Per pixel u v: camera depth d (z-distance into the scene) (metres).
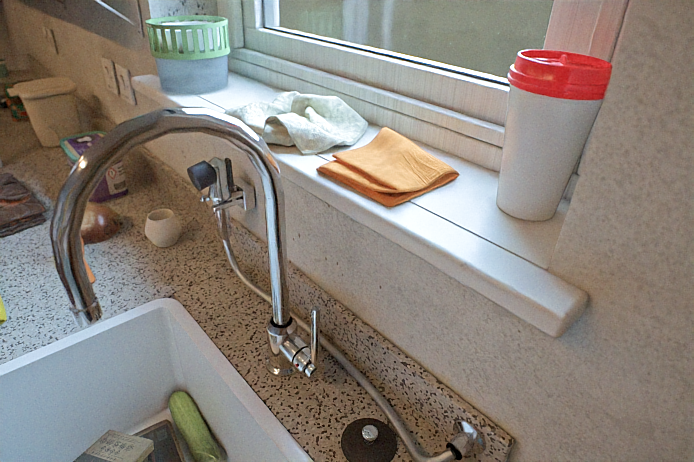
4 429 0.622
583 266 0.351
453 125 0.568
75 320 0.392
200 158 0.873
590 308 0.358
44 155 1.234
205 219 0.919
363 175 0.492
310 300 0.686
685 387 0.318
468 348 0.482
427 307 0.510
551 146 0.392
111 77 1.121
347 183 0.495
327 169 0.506
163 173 1.033
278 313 0.572
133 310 0.710
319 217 0.619
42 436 0.669
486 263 0.379
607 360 0.361
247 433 0.602
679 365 0.317
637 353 0.339
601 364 0.366
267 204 0.490
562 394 0.406
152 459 0.704
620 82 0.287
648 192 0.297
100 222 0.864
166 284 0.775
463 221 0.438
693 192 0.276
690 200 0.279
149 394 0.781
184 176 0.977
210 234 0.915
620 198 0.312
